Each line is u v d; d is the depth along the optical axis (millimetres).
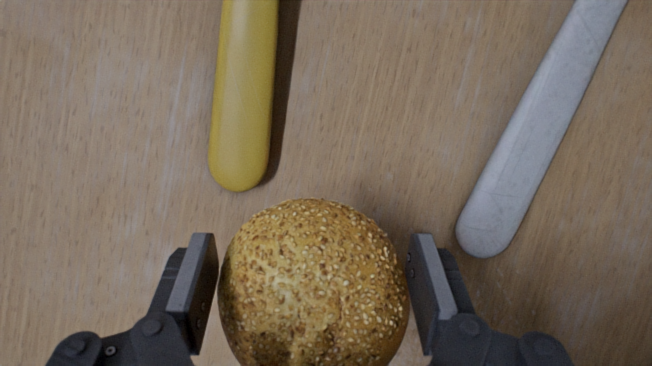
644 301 260
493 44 231
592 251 253
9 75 217
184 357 111
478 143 239
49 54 217
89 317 238
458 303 133
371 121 233
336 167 235
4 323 236
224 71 208
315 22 223
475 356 113
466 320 120
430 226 244
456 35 229
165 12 218
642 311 261
